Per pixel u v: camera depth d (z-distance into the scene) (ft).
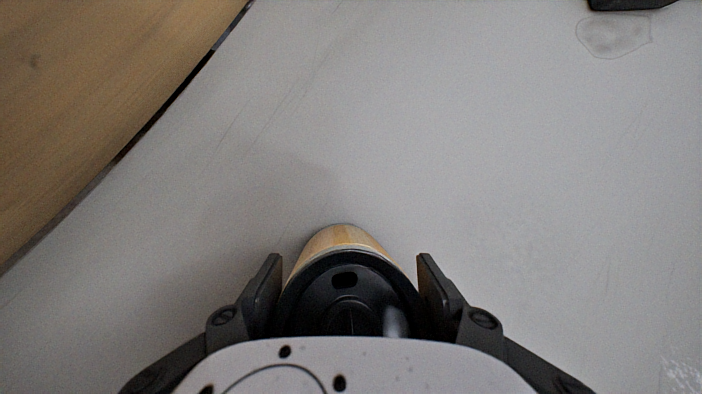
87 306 0.696
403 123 0.840
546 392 0.278
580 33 0.940
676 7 0.964
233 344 0.297
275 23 0.923
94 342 0.679
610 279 0.746
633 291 0.742
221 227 0.742
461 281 0.727
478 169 0.808
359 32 0.925
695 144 0.847
